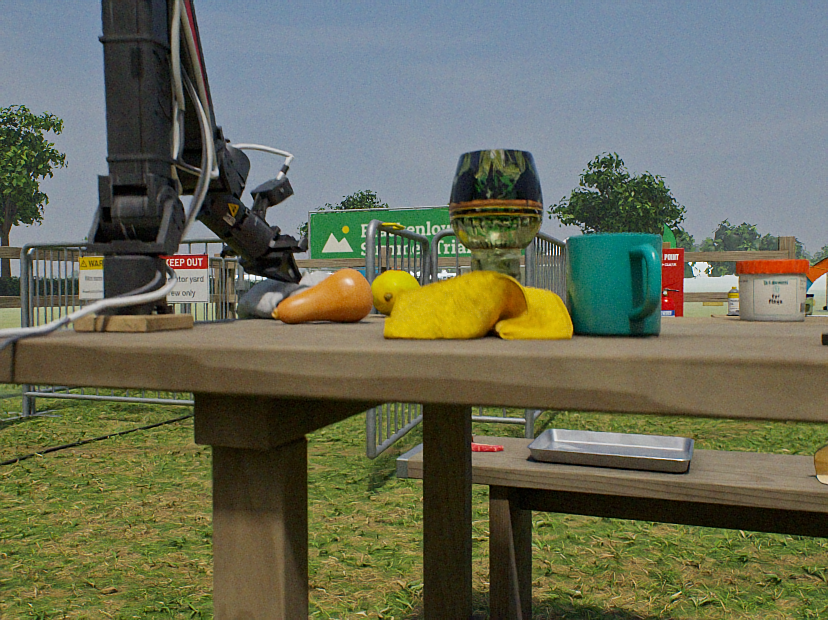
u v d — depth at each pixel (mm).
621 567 2067
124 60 732
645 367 446
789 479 1276
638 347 501
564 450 1378
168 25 815
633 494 1300
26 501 2744
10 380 611
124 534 2331
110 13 729
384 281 1090
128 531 2395
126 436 3981
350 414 711
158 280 729
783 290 900
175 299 4239
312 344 541
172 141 803
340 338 610
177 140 792
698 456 1456
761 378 425
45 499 2763
